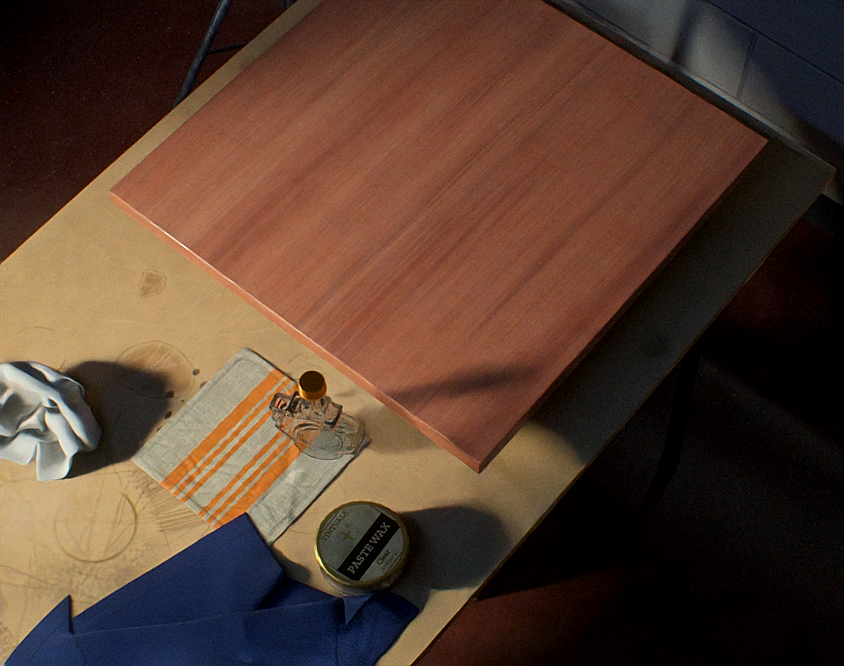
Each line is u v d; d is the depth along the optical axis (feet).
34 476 6.302
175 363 6.548
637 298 6.688
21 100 10.481
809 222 9.986
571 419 6.417
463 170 6.681
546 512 6.248
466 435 6.090
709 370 9.478
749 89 9.464
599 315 6.341
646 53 7.323
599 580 8.843
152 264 6.779
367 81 6.911
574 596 8.799
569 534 8.978
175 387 6.494
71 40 10.726
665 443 8.994
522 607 8.770
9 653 5.944
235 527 6.182
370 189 6.637
